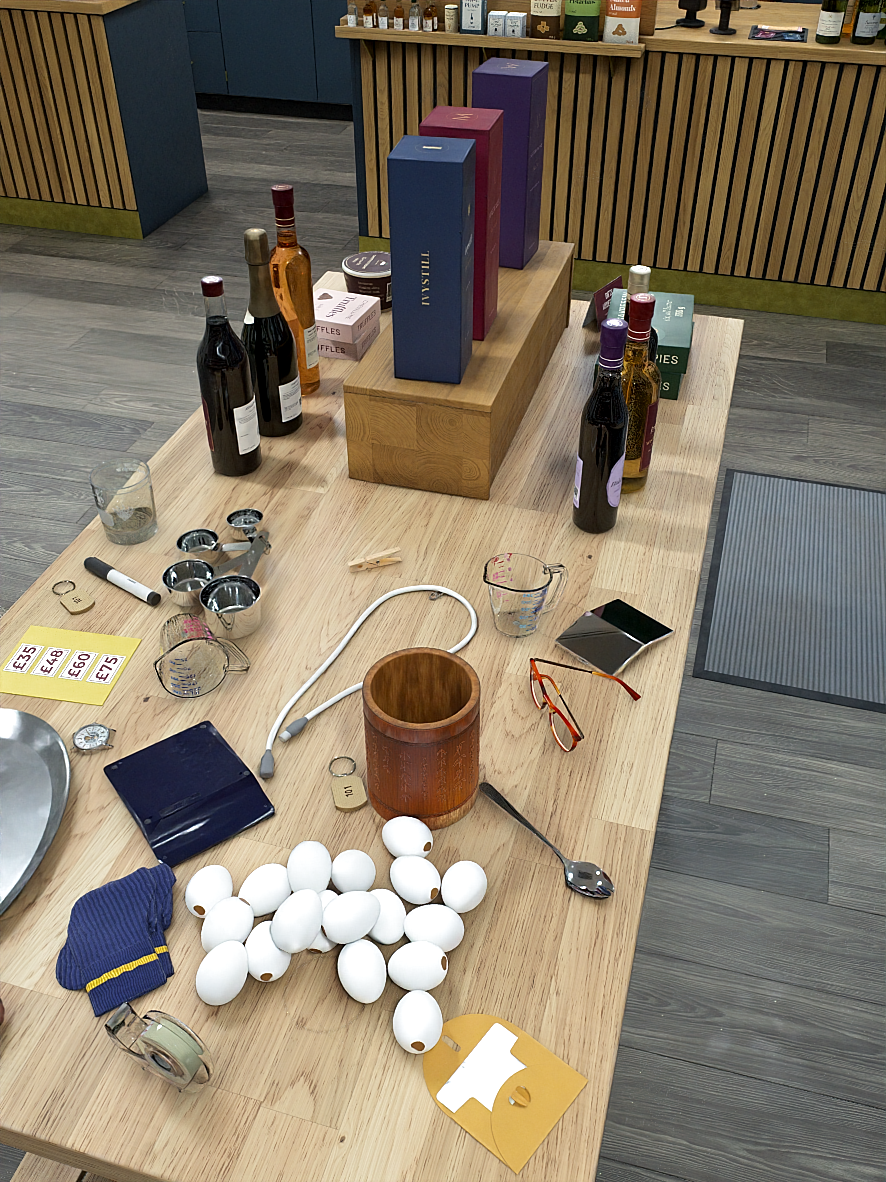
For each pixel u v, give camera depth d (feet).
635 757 3.968
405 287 4.841
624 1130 5.704
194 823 3.681
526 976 3.280
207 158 18.285
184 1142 2.901
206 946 3.287
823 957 6.495
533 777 3.894
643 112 12.507
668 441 5.697
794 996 6.298
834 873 6.965
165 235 15.574
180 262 14.802
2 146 15.142
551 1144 2.894
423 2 12.513
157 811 3.677
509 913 3.452
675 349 5.869
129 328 13.206
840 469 10.697
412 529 5.086
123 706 4.179
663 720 4.114
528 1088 3.001
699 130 12.454
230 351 5.053
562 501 5.264
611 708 4.164
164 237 15.514
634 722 4.106
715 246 13.197
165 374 12.280
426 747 3.450
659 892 6.855
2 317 13.454
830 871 6.977
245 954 3.203
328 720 4.118
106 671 4.325
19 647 4.438
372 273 6.729
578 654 4.364
